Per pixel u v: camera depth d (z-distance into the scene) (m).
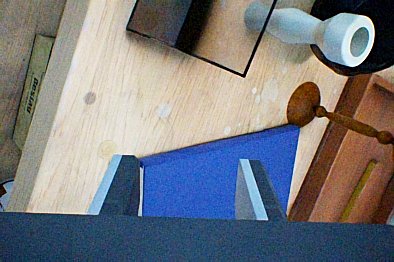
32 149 0.396
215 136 0.485
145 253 0.085
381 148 0.692
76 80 0.369
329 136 0.594
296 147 0.547
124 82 0.397
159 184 0.436
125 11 0.375
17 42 0.947
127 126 0.414
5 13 0.915
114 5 0.367
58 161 0.384
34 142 0.395
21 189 0.400
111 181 0.135
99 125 0.396
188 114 0.452
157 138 0.439
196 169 0.459
